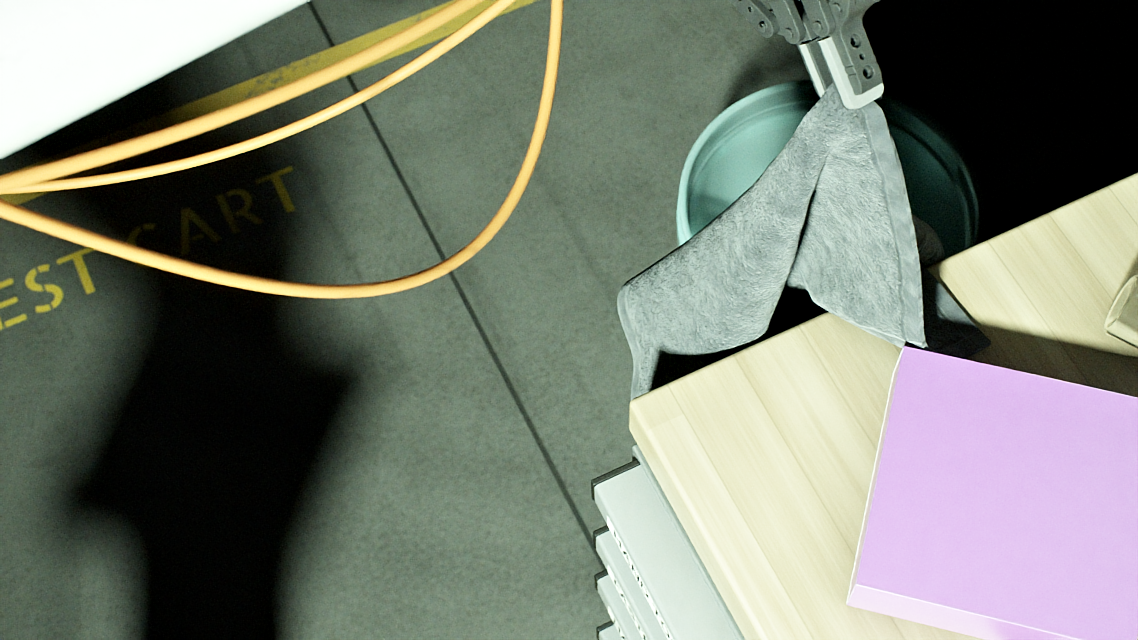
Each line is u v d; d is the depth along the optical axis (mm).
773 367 875
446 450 1783
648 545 889
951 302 886
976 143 1956
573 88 2008
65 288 1890
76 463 1786
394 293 1877
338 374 1830
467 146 1971
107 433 1802
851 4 712
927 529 792
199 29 477
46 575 1726
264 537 1740
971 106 1981
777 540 828
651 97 1998
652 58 2026
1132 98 1981
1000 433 815
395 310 1866
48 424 1809
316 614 1698
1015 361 873
